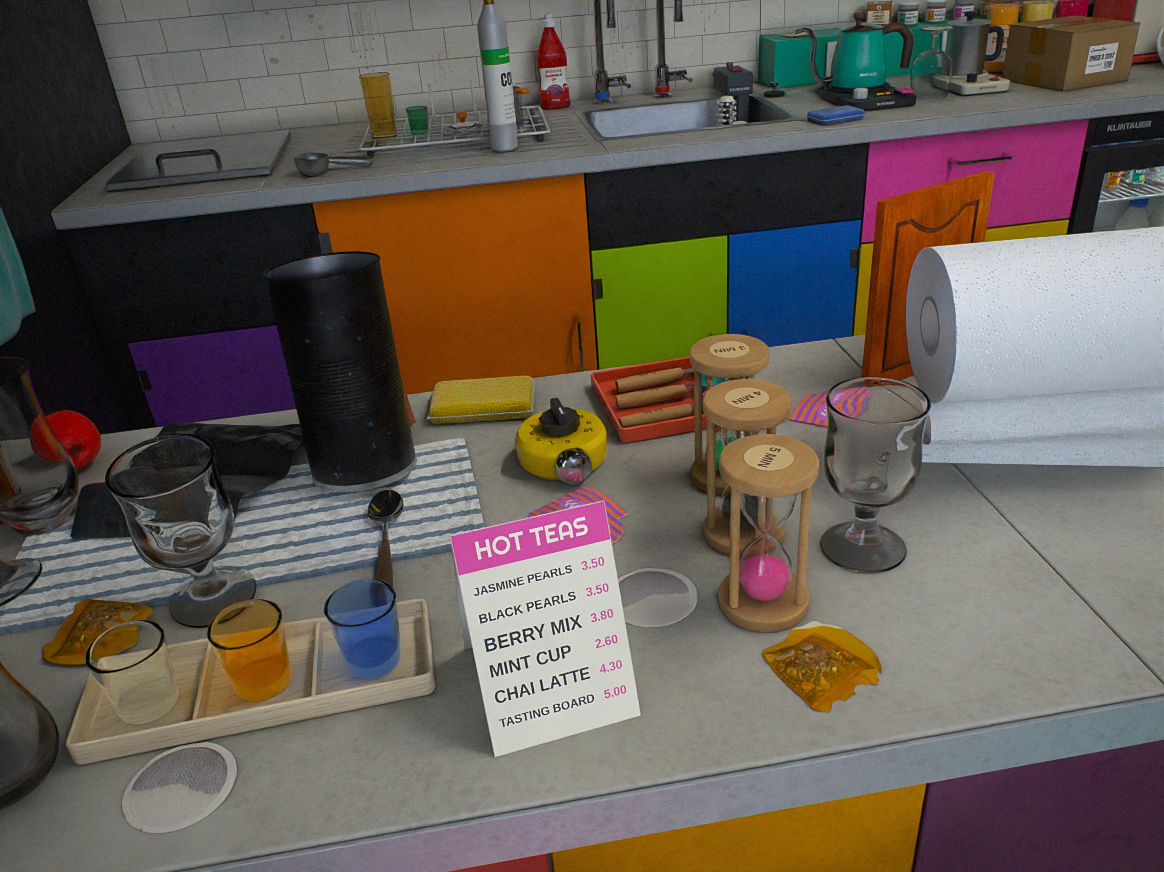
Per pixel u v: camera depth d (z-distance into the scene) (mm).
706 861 980
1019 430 793
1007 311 713
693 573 747
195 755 610
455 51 2395
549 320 2161
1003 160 2102
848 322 2289
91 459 944
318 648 674
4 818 584
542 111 2392
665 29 2450
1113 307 709
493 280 2092
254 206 1911
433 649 690
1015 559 735
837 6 2490
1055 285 713
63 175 1943
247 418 1030
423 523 825
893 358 982
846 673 639
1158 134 2219
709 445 738
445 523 822
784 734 600
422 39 2369
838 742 592
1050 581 710
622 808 576
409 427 887
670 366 1048
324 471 856
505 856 581
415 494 866
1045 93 2182
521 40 2407
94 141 2138
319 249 1997
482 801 571
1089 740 617
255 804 580
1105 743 622
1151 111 2124
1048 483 821
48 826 576
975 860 1057
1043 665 637
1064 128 2130
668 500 838
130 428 2116
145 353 2048
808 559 752
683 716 619
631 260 2121
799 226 2151
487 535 579
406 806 572
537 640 596
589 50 2445
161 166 1975
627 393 979
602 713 614
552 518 588
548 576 593
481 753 603
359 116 2435
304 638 703
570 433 876
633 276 2141
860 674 640
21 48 1829
